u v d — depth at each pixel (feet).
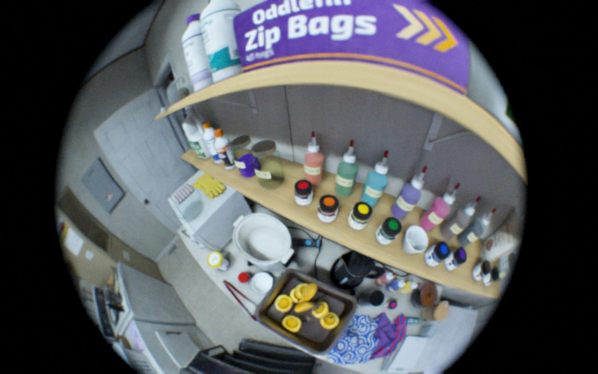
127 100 2.082
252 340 2.960
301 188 1.166
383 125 0.879
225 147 1.563
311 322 1.402
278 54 0.317
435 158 0.730
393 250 0.871
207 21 0.247
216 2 0.174
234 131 2.014
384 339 1.064
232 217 2.521
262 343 2.954
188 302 3.844
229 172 1.758
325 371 1.997
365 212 0.939
